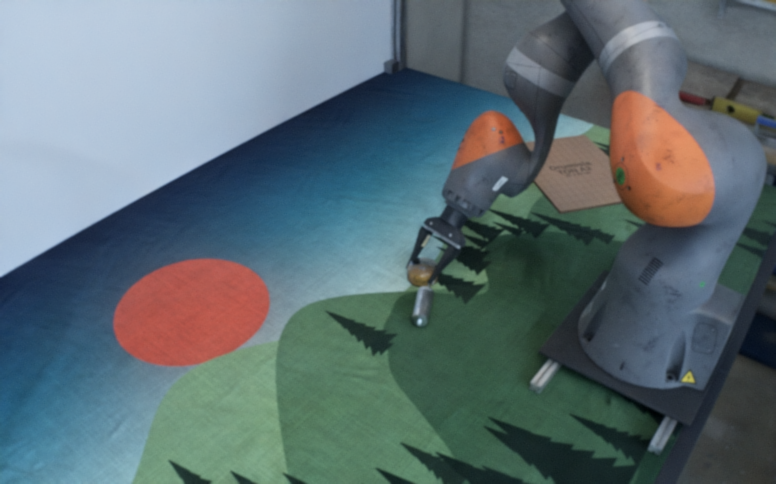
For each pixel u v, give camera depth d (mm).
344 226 1507
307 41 1877
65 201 1442
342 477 986
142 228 1509
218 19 1596
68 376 1143
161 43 1491
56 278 1365
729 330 1000
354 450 1026
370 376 1150
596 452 1012
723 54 2465
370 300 1308
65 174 1417
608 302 1105
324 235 1480
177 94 1587
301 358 1185
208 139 1725
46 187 1389
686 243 997
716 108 2196
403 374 1153
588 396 1105
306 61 1907
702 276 992
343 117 1945
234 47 1673
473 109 1983
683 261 994
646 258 1028
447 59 3150
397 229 1496
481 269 1381
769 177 2378
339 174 1688
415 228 1498
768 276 1353
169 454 1015
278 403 1102
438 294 1320
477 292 1324
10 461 990
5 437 1028
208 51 1611
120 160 1525
